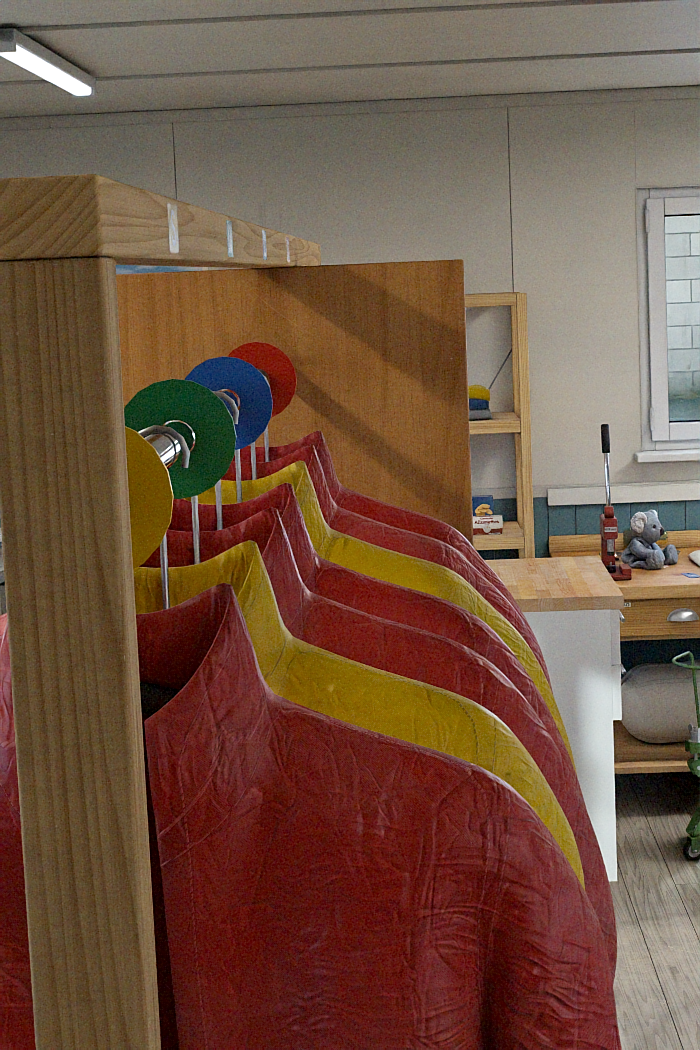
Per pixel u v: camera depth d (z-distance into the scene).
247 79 6.101
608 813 5.507
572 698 5.468
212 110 7.047
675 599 6.382
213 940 1.187
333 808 1.170
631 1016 4.838
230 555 1.378
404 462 2.606
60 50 5.145
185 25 4.660
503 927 1.174
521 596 5.477
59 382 0.970
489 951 1.182
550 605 5.436
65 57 5.306
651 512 6.745
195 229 1.381
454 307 2.577
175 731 1.159
